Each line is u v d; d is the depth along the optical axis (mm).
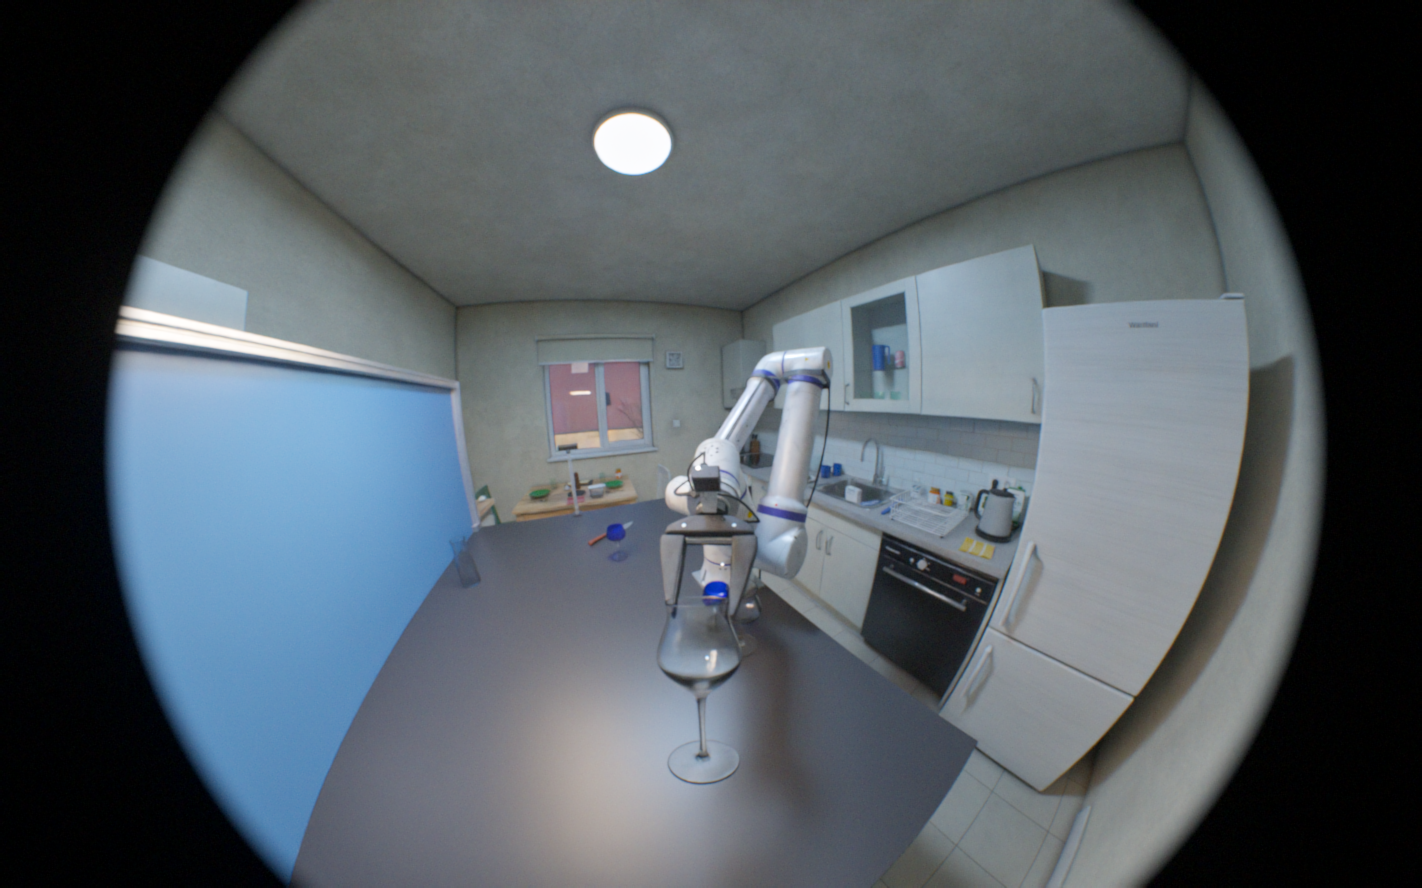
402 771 171
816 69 456
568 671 542
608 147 754
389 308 1071
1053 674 423
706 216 1419
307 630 192
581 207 1185
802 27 311
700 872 160
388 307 1059
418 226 862
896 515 1306
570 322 2559
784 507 743
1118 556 326
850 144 781
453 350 2044
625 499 2298
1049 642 469
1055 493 520
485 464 2380
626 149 778
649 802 269
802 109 639
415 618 576
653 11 266
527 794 238
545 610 759
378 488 556
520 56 303
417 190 642
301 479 267
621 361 2839
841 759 326
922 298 1128
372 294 890
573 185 998
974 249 995
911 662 1050
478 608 706
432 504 889
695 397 3285
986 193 808
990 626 690
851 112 612
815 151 858
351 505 426
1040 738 373
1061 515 500
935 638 950
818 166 953
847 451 2136
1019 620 583
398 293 1133
